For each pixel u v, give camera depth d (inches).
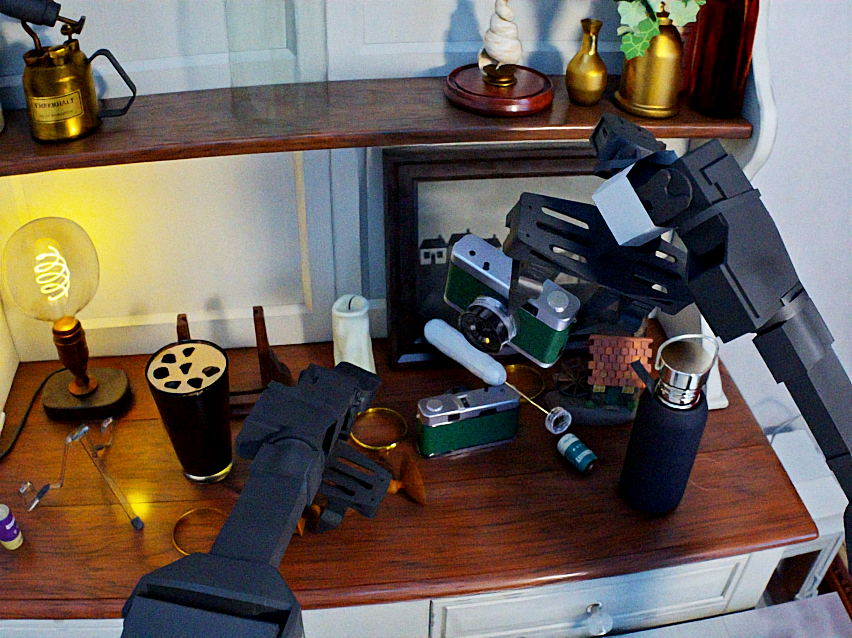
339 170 39.03
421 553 33.98
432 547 34.24
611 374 38.73
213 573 19.47
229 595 18.93
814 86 41.31
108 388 40.01
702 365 31.66
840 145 43.72
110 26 33.50
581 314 27.44
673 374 31.51
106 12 33.10
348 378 28.83
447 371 43.17
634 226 21.49
